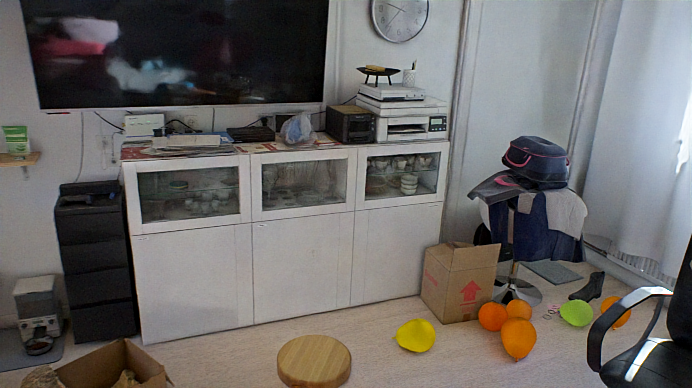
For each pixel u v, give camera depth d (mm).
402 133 3005
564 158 2898
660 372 1885
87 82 2431
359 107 2937
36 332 2657
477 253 2862
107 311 2617
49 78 2365
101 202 2503
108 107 2514
